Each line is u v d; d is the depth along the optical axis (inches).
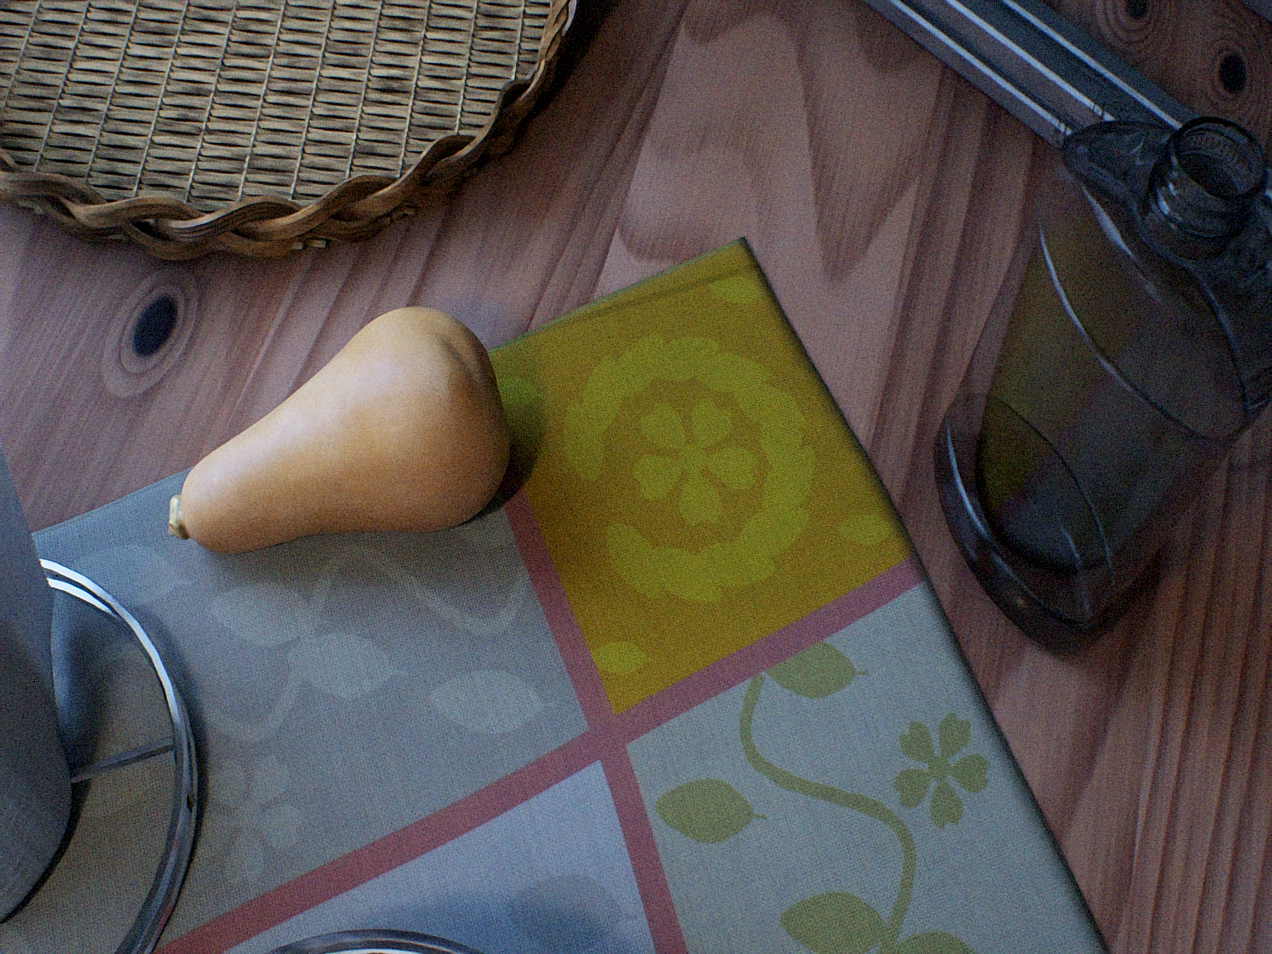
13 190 21.35
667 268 22.52
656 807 18.65
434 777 18.65
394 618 19.59
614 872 18.24
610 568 20.13
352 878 18.01
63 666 18.87
